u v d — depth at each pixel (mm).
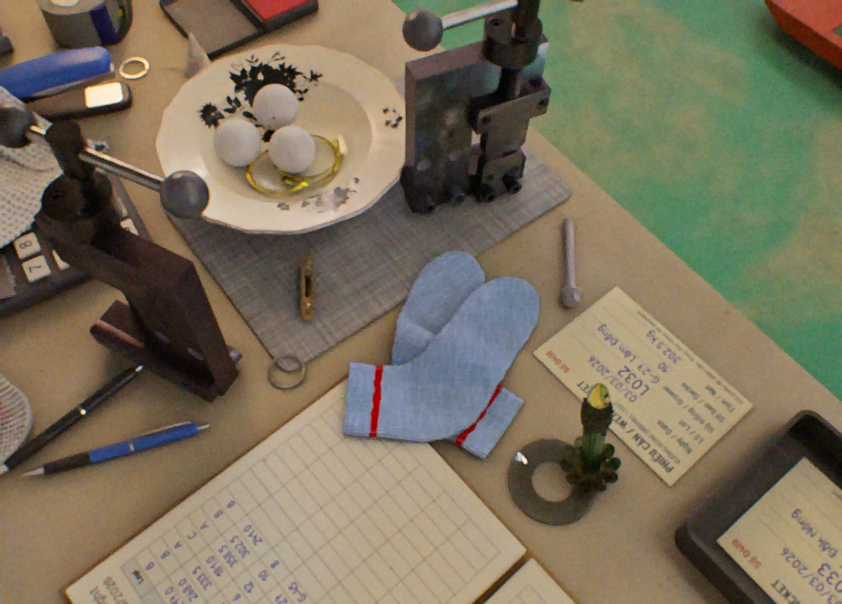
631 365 642
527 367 640
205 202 450
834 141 1819
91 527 562
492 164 687
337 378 630
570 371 637
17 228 669
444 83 598
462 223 714
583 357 645
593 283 686
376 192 677
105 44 834
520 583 539
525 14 551
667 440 607
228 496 565
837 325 1552
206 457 592
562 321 664
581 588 548
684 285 687
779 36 2013
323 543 548
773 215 1697
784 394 633
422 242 702
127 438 599
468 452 600
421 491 570
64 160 463
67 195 491
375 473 577
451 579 538
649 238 714
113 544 556
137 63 820
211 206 667
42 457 589
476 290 671
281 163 700
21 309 657
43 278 652
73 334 646
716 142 1808
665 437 609
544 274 690
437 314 661
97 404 607
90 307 660
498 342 648
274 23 844
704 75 1928
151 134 767
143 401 615
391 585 535
